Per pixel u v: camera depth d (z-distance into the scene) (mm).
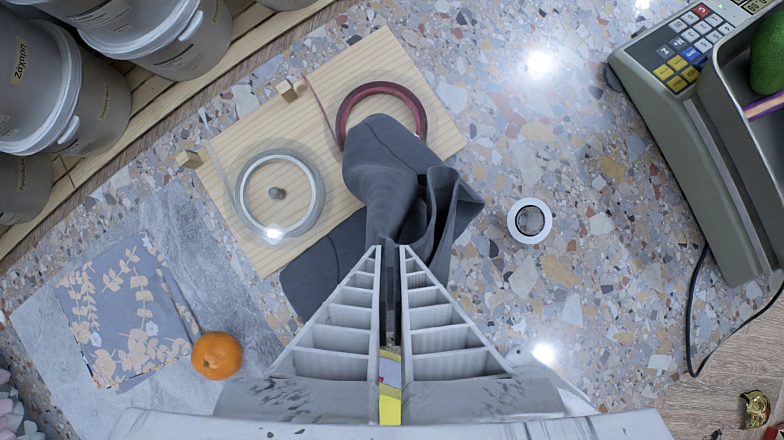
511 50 490
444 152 477
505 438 58
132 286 489
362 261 136
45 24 1031
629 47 445
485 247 492
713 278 490
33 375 496
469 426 60
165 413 61
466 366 95
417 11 491
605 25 489
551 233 491
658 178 490
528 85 490
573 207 491
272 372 87
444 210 410
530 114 491
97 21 867
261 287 493
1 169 1137
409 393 77
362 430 60
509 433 59
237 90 492
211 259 493
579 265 491
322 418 71
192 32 1104
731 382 1437
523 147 491
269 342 493
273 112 478
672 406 1439
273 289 493
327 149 478
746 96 382
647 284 491
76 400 495
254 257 479
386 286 131
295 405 74
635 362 491
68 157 1418
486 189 491
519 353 487
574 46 490
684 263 490
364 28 491
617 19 489
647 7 489
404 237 461
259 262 479
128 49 1024
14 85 854
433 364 93
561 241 491
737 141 349
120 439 55
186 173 493
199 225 493
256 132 479
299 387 78
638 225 490
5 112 872
